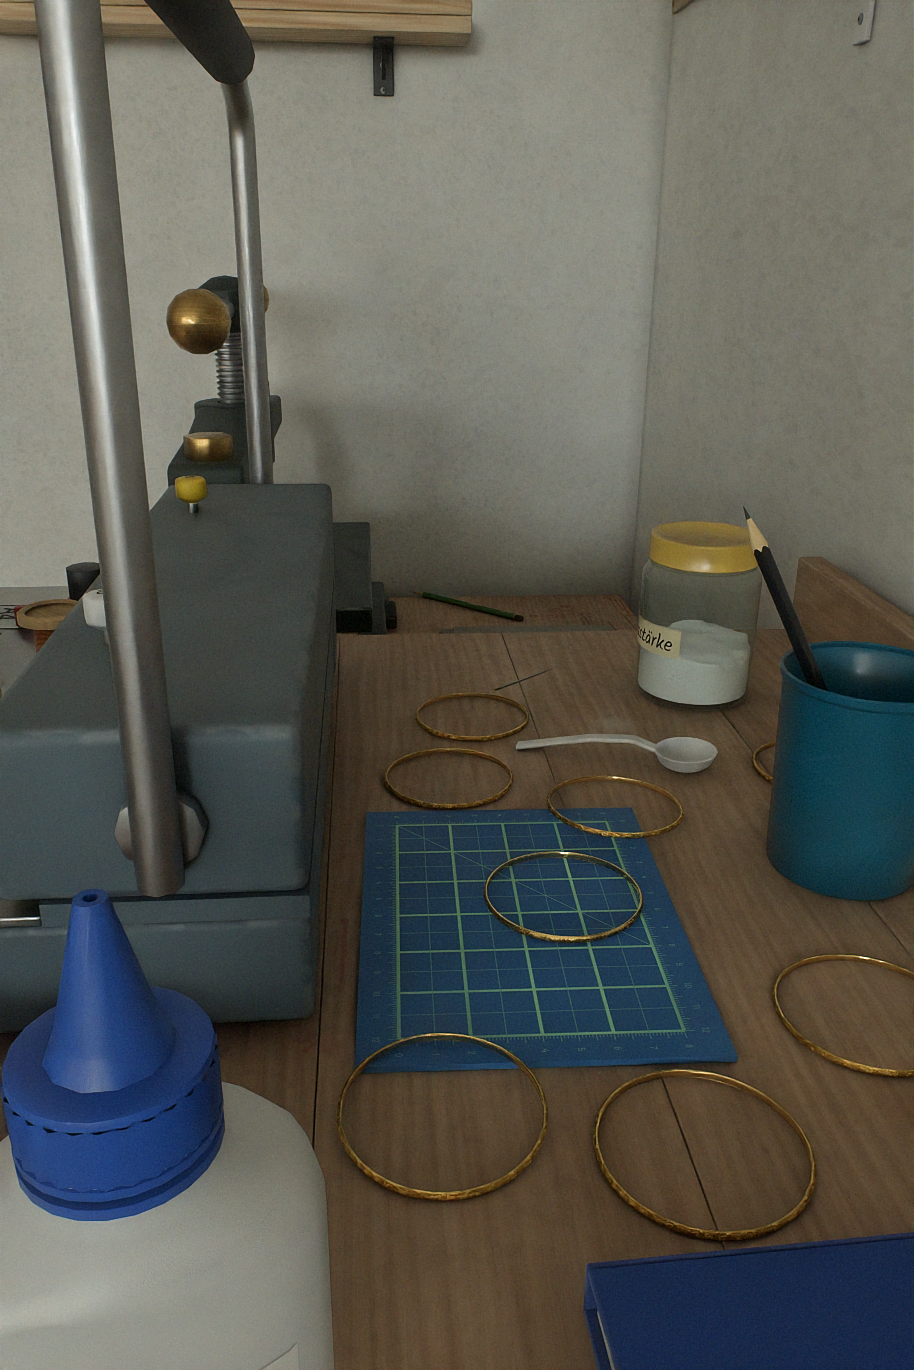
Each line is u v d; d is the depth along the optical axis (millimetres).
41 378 1291
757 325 965
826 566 768
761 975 423
